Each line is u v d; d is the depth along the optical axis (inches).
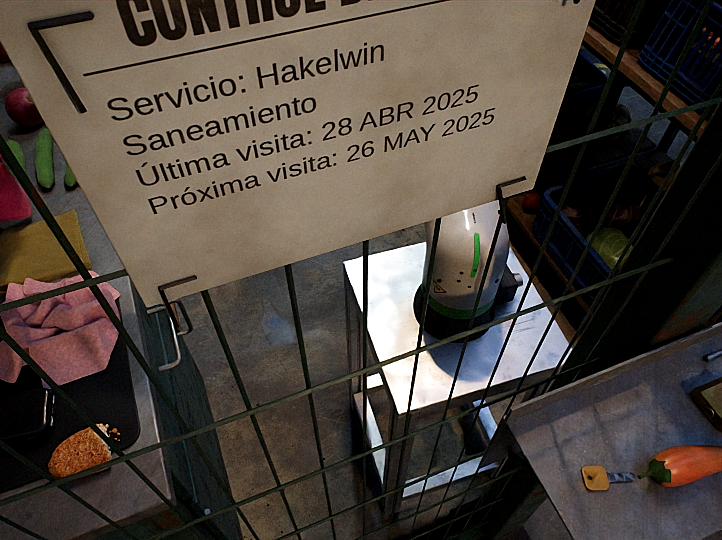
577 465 22.14
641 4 11.19
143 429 29.48
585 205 69.94
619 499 21.36
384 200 12.09
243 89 8.80
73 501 27.26
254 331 72.42
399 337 41.02
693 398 23.79
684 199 20.10
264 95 9.03
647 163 82.40
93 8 7.13
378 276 44.40
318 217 11.69
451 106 10.78
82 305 31.51
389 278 44.28
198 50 8.06
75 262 10.56
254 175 10.19
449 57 9.88
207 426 17.26
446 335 40.32
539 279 77.65
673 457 21.10
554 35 10.43
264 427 64.61
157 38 7.71
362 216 12.21
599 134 13.66
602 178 71.63
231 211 10.63
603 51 49.99
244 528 58.02
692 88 44.93
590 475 21.79
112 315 12.06
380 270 44.76
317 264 79.13
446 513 58.98
